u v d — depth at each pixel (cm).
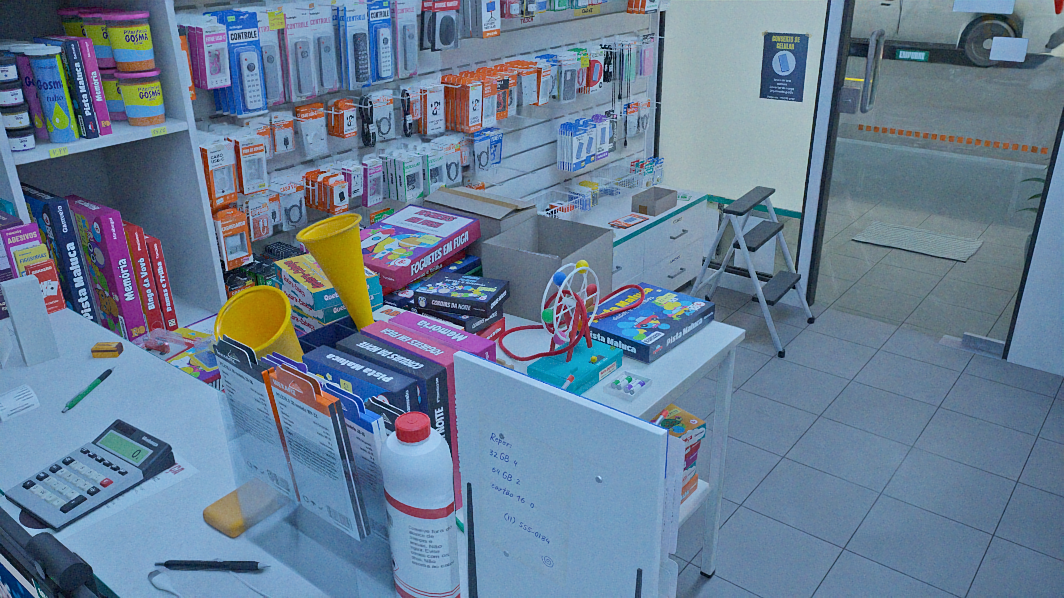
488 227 237.9
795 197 399.1
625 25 392.9
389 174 287.7
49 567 77.5
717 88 405.6
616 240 361.0
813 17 366.2
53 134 174.8
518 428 73.1
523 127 354.8
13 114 166.4
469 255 243.5
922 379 347.7
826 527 265.4
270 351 143.3
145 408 131.8
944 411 325.3
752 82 393.5
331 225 177.9
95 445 118.8
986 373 351.2
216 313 203.5
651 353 198.1
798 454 301.4
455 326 198.2
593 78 366.1
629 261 374.5
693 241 419.8
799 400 334.6
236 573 98.0
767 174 404.1
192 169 198.9
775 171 401.1
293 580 96.8
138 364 145.1
